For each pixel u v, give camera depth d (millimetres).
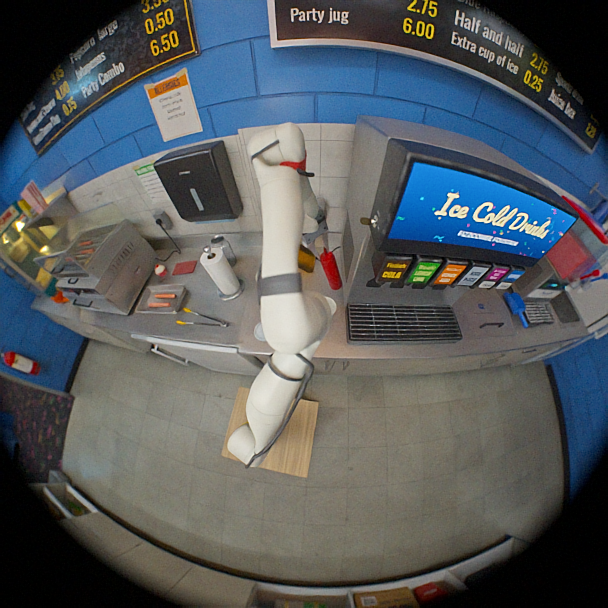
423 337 699
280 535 776
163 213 861
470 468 917
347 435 1203
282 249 247
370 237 440
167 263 1031
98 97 319
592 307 582
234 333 763
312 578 544
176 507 827
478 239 314
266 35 296
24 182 456
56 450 798
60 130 346
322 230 506
